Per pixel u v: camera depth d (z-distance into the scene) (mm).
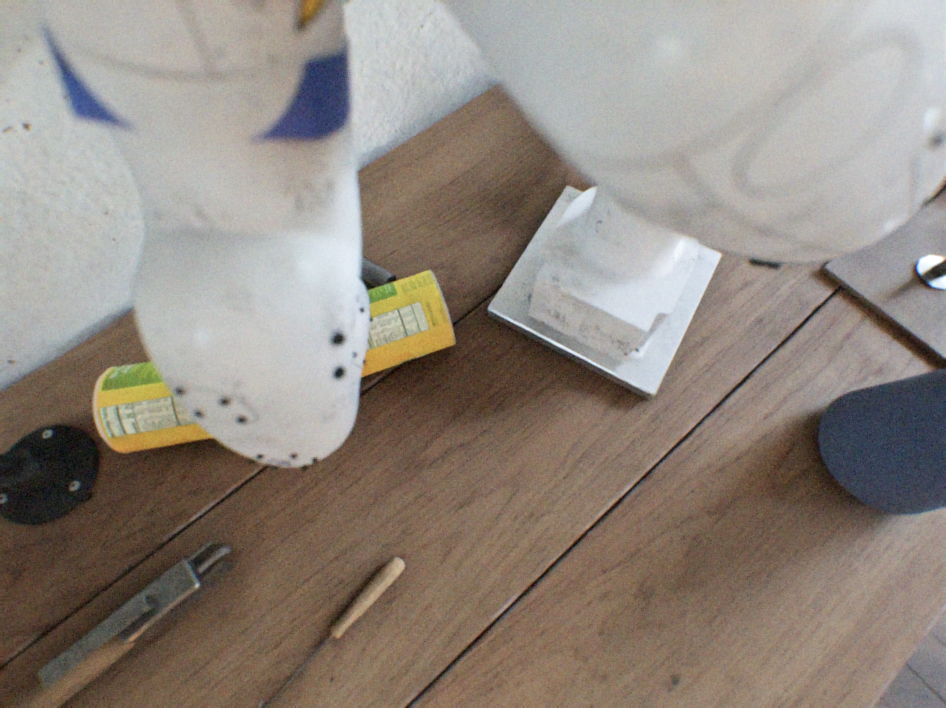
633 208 120
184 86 124
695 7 76
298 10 123
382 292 445
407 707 390
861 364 491
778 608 410
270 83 131
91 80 128
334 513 442
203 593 410
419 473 454
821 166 103
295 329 175
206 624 409
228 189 154
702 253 522
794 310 515
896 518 436
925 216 548
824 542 429
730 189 103
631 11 80
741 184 101
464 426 471
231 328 163
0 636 407
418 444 465
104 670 398
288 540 433
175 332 165
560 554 428
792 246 163
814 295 521
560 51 93
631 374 471
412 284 447
